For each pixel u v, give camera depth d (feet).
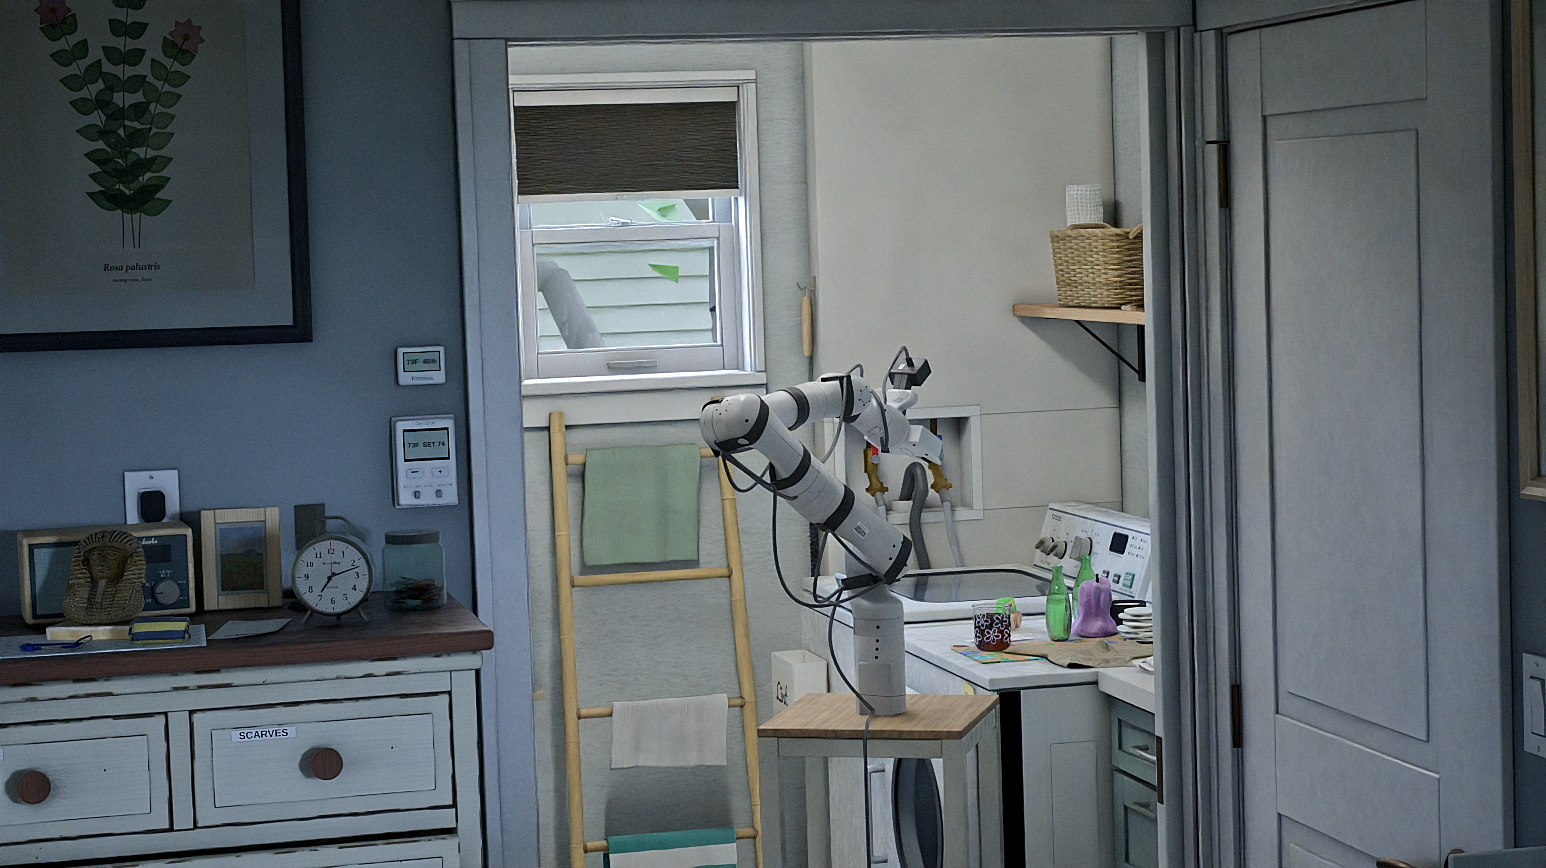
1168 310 13.718
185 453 12.504
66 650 11.132
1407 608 11.748
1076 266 21.246
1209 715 13.665
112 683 11.024
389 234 12.660
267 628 11.558
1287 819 13.055
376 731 11.297
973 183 22.423
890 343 22.339
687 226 22.455
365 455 12.694
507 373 12.782
